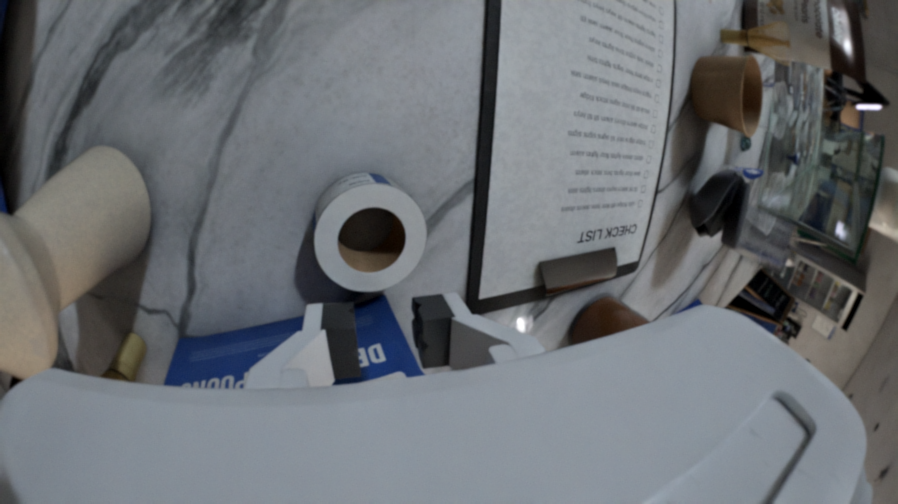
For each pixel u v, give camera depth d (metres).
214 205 0.161
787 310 2.041
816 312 2.352
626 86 0.244
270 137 0.162
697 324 0.070
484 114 0.206
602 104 0.240
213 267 0.173
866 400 1.105
